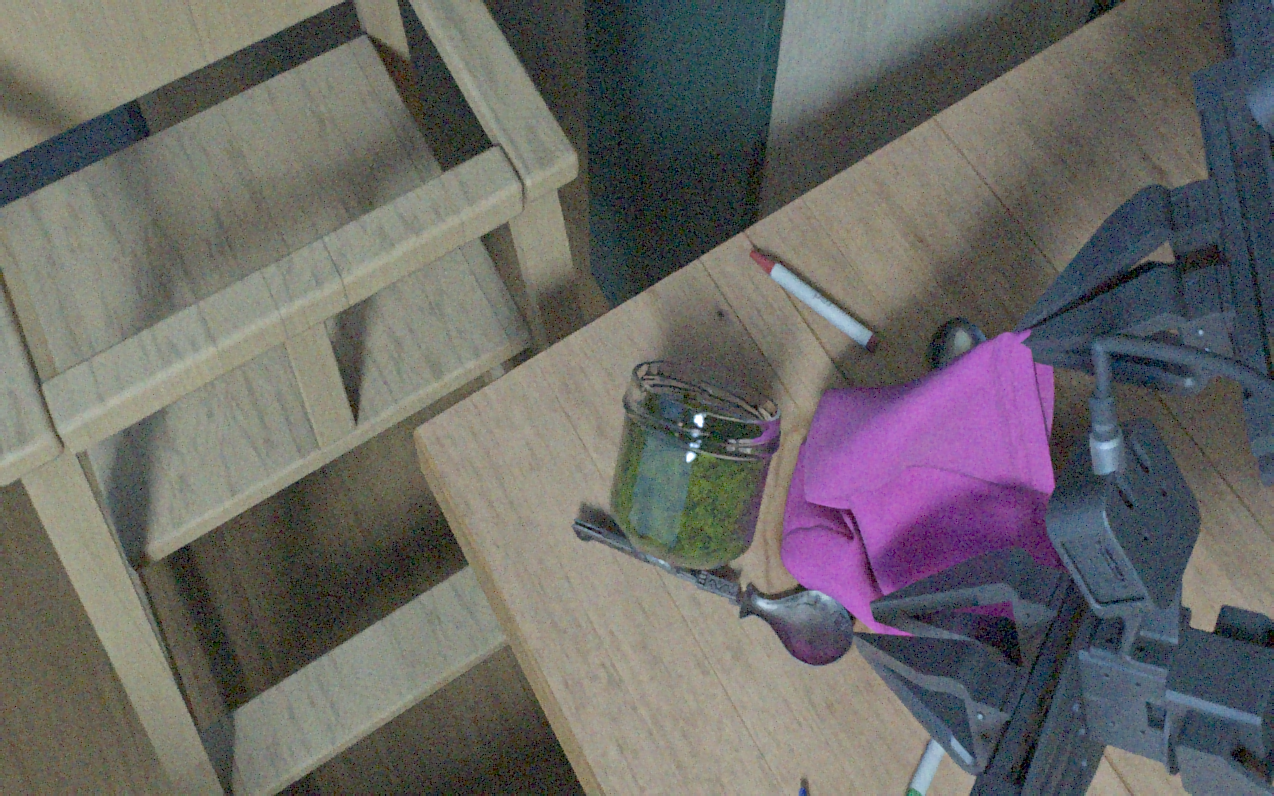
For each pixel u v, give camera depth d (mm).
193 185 988
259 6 962
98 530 775
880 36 1009
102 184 987
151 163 997
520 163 756
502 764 1374
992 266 742
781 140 1034
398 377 916
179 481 877
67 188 985
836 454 619
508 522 665
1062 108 795
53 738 1378
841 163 1111
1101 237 506
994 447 581
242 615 1443
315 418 859
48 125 929
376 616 1445
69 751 1372
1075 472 435
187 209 978
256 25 972
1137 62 813
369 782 1363
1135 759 616
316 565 1471
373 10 1047
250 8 959
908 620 570
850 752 615
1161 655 456
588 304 1635
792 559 642
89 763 1367
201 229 970
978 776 477
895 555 627
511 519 666
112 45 914
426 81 1793
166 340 698
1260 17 398
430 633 1127
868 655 565
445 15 806
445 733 1388
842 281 735
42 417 676
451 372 919
